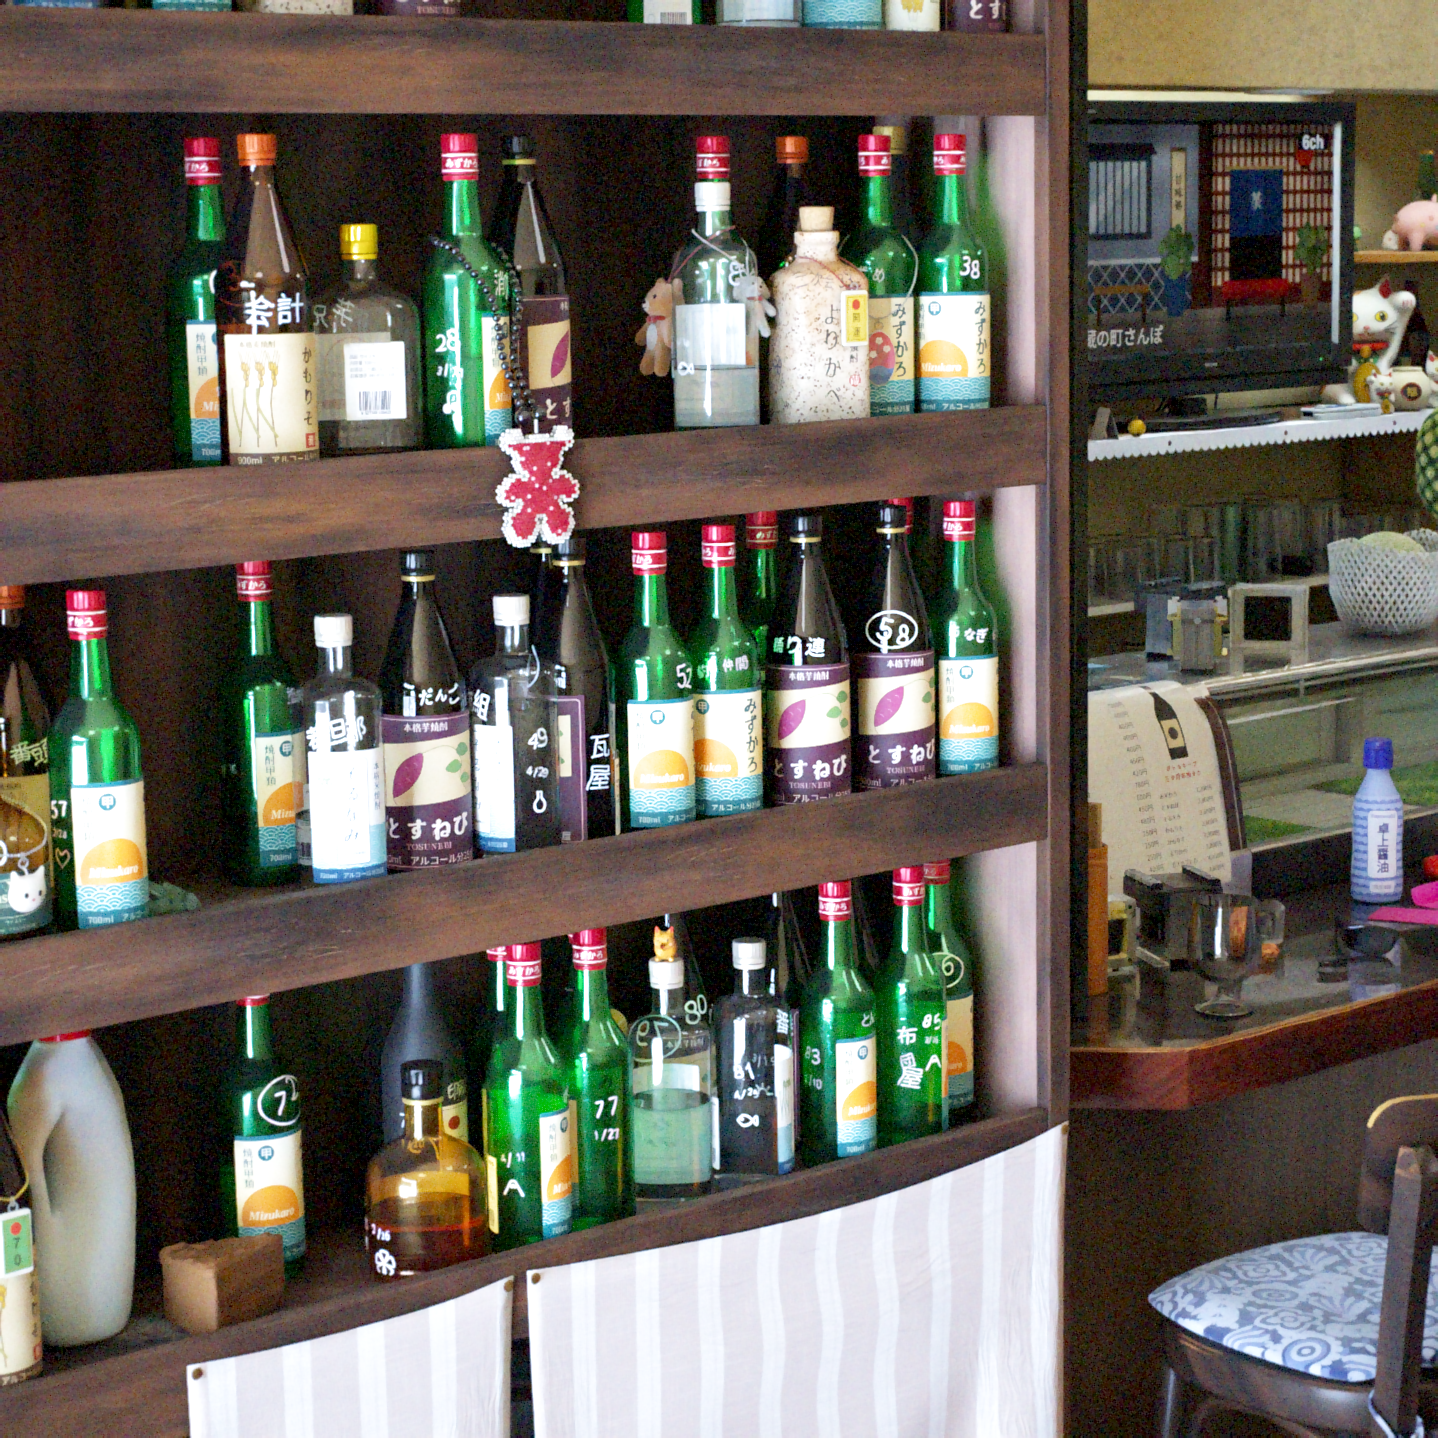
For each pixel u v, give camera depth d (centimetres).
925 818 317.5
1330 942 399.4
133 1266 279.8
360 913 275.2
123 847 262.2
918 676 319.8
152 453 285.7
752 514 319.5
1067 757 329.5
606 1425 299.1
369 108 267.0
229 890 285.8
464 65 272.7
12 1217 259.2
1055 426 323.2
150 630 287.5
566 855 288.9
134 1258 280.2
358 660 302.2
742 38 291.9
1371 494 648.9
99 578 283.6
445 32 271.1
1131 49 361.8
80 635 260.9
